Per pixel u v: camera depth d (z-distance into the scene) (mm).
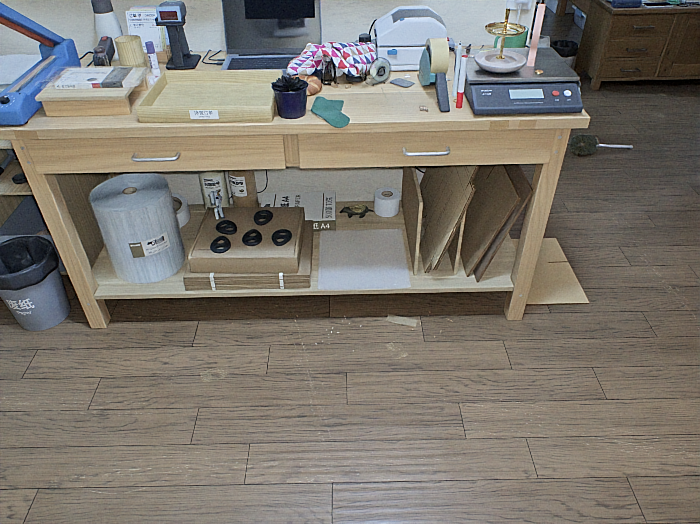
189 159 1548
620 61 3479
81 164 1554
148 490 1499
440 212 1907
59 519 1440
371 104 1553
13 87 1511
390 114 1499
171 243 1902
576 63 3823
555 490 1479
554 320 1974
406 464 1546
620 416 1657
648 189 2645
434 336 1921
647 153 2922
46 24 1907
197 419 1673
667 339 1894
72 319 2019
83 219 2012
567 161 2870
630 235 2361
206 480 1519
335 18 1906
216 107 1449
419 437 1612
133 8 1841
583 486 1487
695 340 1889
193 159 1548
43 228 2290
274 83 1453
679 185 2668
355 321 1987
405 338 1918
